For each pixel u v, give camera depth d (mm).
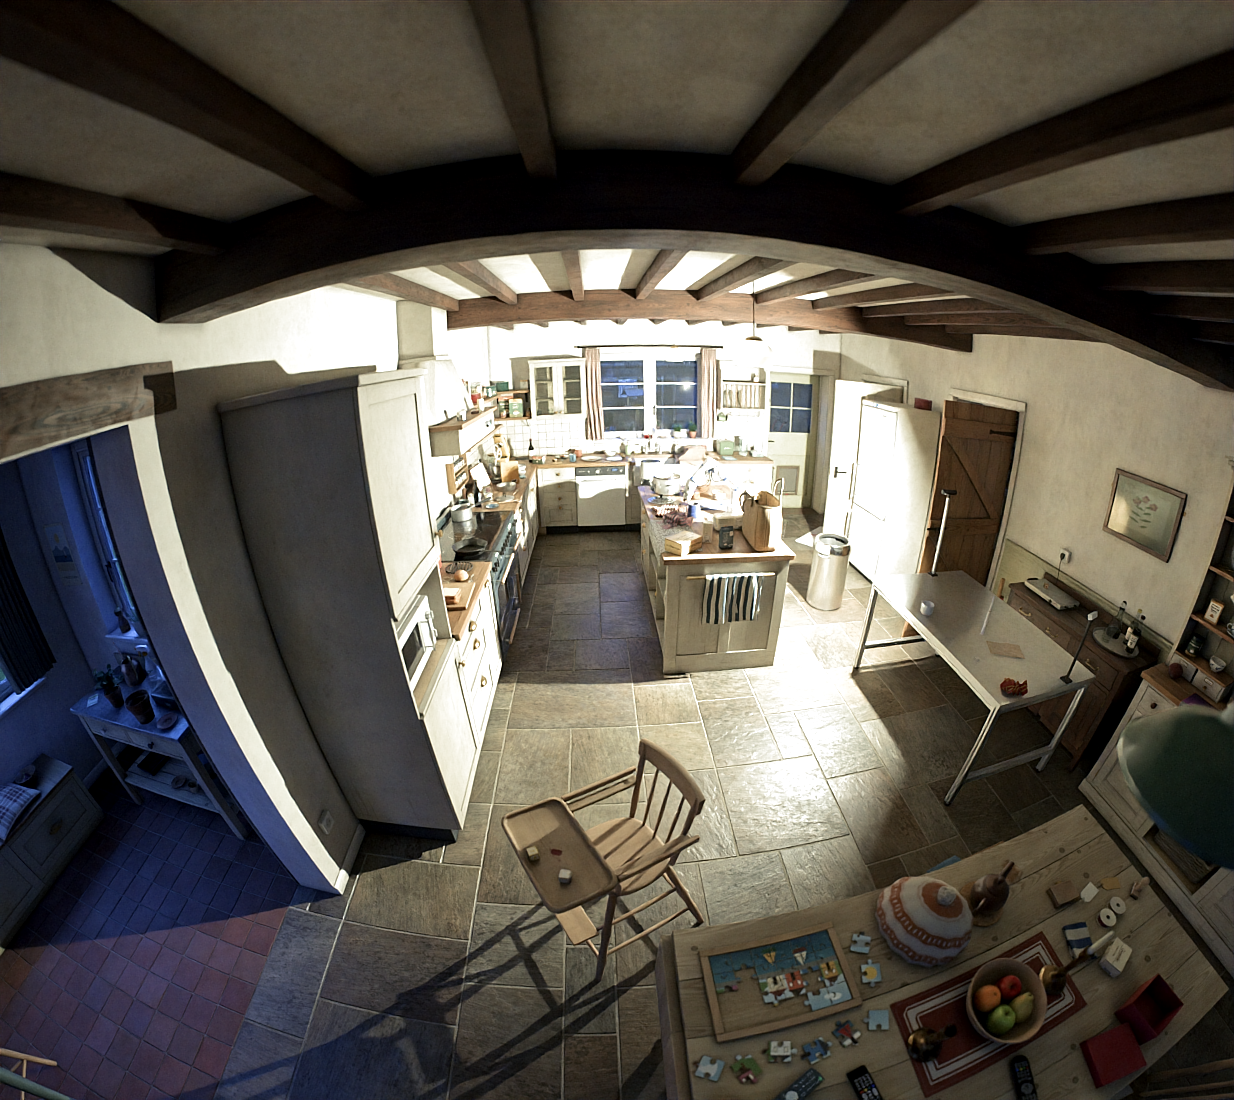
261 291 978
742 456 6090
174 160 472
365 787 1946
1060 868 902
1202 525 1326
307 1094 793
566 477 5887
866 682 3156
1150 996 396
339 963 1367
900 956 849
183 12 190
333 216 888
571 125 739
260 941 1356
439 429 2792
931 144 607
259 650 1525
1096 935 642
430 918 1670
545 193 908
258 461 1365
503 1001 1326
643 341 5844
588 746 2796
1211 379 1016
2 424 481
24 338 500
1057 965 627
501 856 2040
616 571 5126
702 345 5798
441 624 2272
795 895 1733
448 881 1874
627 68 528
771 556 3111
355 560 1510
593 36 438
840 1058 630
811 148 767
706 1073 661
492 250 1061
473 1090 954
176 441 1096
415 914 1678
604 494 5967
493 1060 1079
